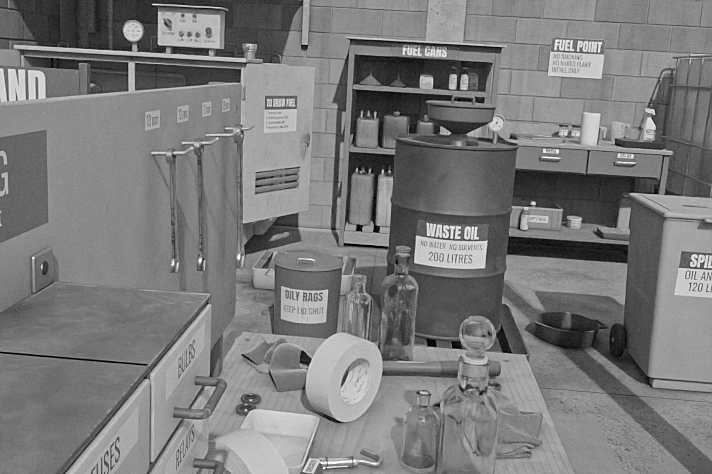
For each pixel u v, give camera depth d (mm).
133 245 829
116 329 533
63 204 647
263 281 4646
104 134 726
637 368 3732
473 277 3410
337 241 6040
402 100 6190
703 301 3356
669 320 3389
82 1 6234
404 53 5548
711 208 3433
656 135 6096
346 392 1267
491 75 6001
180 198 996
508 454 1149
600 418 3157
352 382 1276
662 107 6045
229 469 867
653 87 6022
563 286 5121
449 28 6053
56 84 3492
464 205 3339
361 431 1205
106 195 742
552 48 6018
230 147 1269
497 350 3381
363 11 6080
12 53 4750
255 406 1253
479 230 3378
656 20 5923
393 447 1160
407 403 1315
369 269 5262
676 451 2911
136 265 843
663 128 6076
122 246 795
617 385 3509
